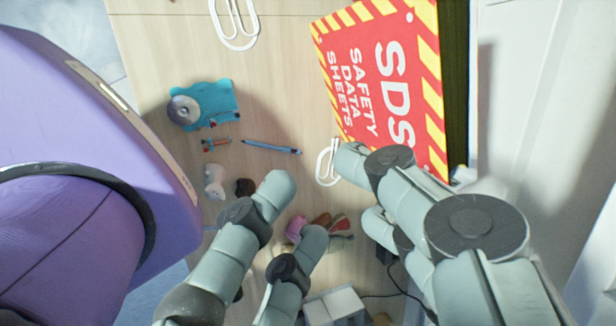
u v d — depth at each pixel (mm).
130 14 393
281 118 537
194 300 68
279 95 518
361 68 389
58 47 255
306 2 475
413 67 290
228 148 519
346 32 382
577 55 411
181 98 439
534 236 520
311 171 609
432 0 232
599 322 225
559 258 486
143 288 1366
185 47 433
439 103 279
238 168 542
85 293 192
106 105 245
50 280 177
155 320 67
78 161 245
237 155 531
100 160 251
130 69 417
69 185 226
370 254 793
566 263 477
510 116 477
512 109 472
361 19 336
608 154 398
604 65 385
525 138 470
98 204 228
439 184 71
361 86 413
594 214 427
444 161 314
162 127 463
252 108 508
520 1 430
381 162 78
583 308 213
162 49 422
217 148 512
